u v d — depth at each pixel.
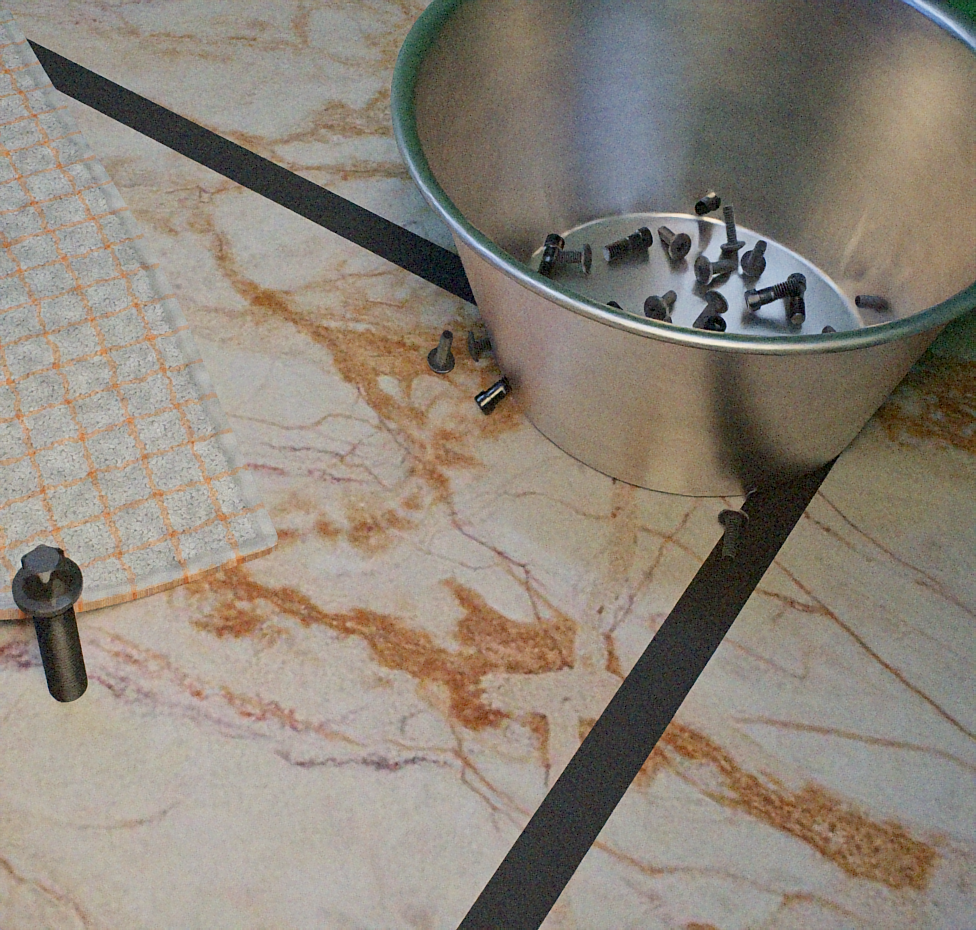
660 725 0.654
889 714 0.664
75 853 0.603
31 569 0.599
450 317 0.812
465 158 0.777
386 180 0.884
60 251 0.825
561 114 0.831
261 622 0.679
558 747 0.645
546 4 0.805
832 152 0.830
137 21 0.976
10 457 0.729
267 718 0.647
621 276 0.839
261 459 0.741
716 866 0.613
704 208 0.850
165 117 0.912
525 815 0.624
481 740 0.645
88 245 0.829
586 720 0.654
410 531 0.717
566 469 0.747
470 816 0.622
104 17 0.977
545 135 0.829
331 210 0.864
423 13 0.749
